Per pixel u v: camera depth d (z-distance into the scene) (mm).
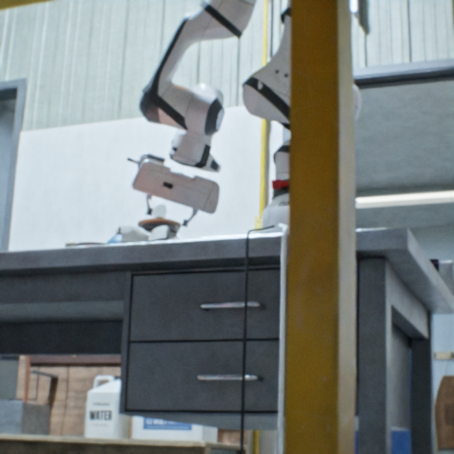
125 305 1778
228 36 1971
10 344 2535
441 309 2130
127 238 1847
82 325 2472
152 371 1723
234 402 1652
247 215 4567
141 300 1769
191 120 1973
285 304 1669
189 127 1987
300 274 478
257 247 1652
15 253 1827
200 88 2069
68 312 2324
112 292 1798
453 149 8120
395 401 1939
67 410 4318
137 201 4802
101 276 1815
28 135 5159
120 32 5141
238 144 4687
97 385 3909
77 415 4293
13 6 590
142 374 1728
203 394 1677
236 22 1943
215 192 2067
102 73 5131
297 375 464
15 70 5333
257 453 4175
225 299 1711
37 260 1804
